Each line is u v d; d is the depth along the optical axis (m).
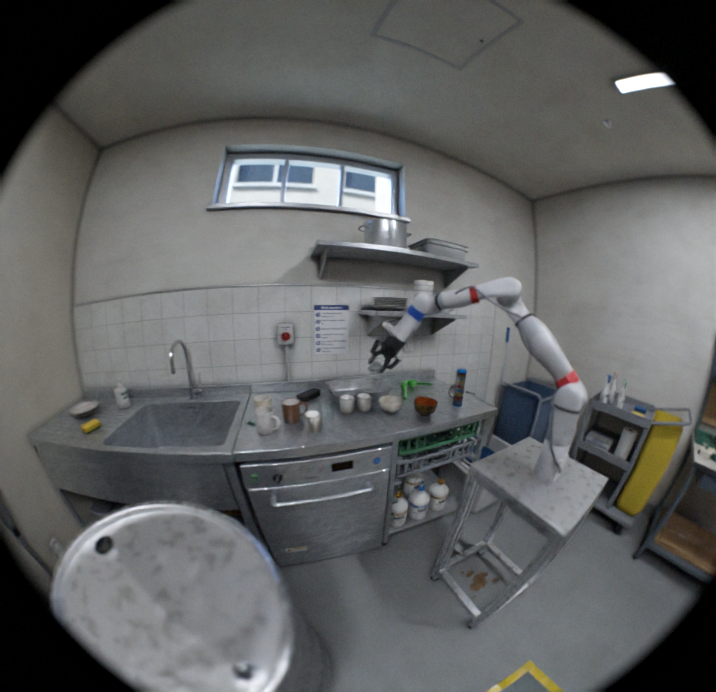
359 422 0.989
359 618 0.655
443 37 0.317
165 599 0.175
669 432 0.586
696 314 0.526
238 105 0.717
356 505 0.924
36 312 0.373
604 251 1.211
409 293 1.494
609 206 1.030
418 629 0.581
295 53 0.427
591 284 1.400
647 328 0.959
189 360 1.105
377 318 1.287
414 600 0.752
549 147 0.909
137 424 0.823
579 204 1.297
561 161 1.000
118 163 0.584
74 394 0.711
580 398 0.485
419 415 1.064
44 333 0.454
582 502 0.429
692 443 0.445
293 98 0.769
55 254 0.442
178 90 0.404
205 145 0.825
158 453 0.590
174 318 1.028
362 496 0.923
